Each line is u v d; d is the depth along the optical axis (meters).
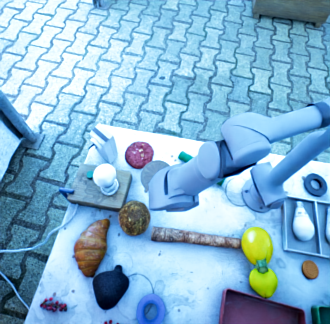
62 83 2.027
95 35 2.323
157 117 1.912
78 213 0.859
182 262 0.801
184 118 1.922
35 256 1.420
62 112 1.893
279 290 0.776
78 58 2.168
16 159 1.694
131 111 1.927
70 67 2.114
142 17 2.474
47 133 1.801
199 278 0.782
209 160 0.513
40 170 1.668
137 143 0.985
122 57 2.202
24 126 1.611
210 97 2.033
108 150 0.883
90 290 0.753
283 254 0.827
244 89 2.087
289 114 0.500
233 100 2.029
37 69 2.090
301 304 0.761
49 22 2.374
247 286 0.777
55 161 1.700
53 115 1.877
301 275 0.799
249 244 0.770
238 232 0.854
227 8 2.612
